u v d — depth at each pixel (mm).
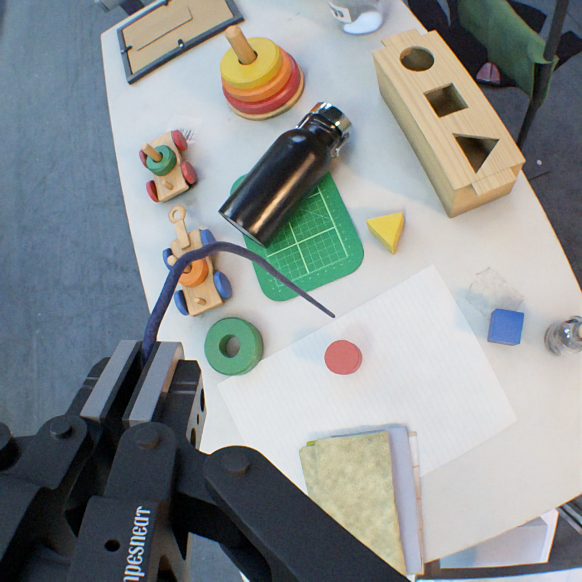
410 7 1546
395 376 503
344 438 490
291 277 555
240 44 510
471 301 497
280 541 63
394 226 502
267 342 550
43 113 1994
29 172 1922
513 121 1361
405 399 495
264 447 526
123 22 757
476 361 482
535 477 435
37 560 54
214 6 683
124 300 1611
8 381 1717
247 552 80
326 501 482
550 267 477
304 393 526
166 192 603
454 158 440
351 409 509
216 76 654
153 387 102
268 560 63
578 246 1232
